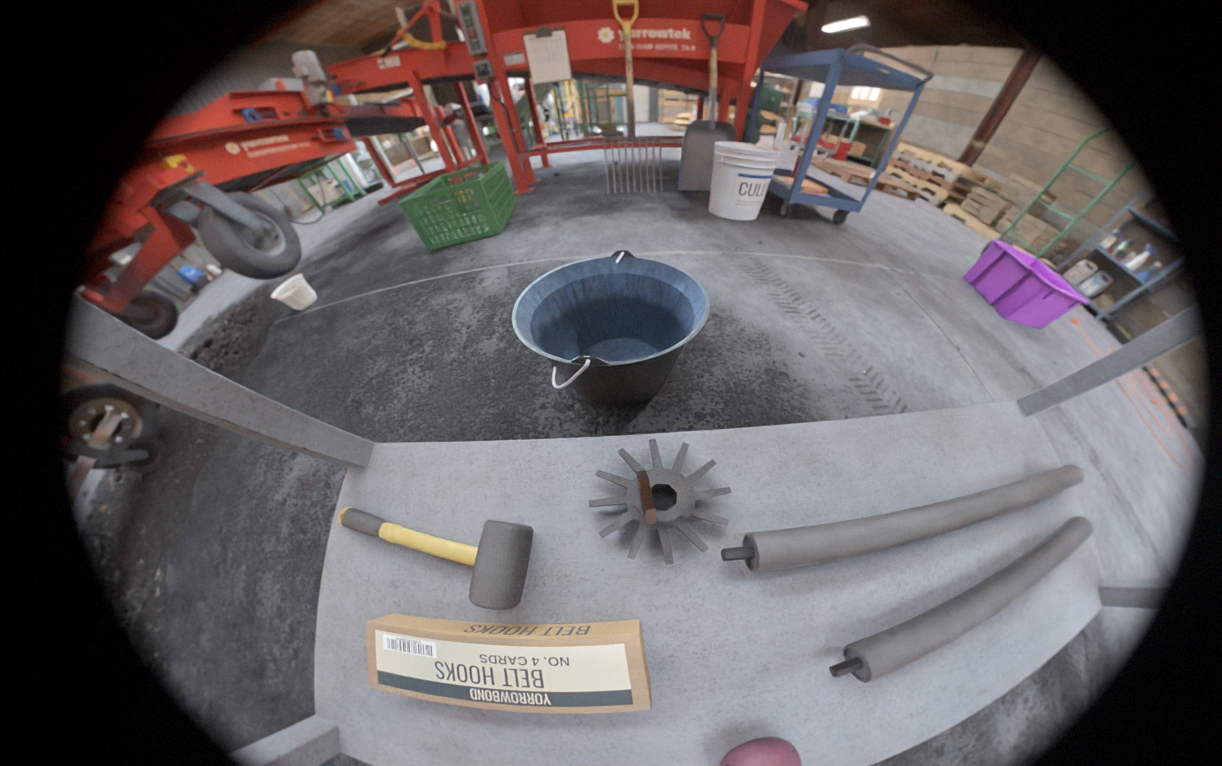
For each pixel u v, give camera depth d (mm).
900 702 149
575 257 918
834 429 352
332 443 277
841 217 1116
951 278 947
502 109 983
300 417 233
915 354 646
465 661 177
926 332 703
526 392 597
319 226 2172
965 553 235
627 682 173
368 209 2068
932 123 1863
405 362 666
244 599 287
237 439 530
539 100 2720
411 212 861
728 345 660
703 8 567
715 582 258
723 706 180
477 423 556
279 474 475
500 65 752
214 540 347
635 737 163
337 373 661
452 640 188
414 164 4411
